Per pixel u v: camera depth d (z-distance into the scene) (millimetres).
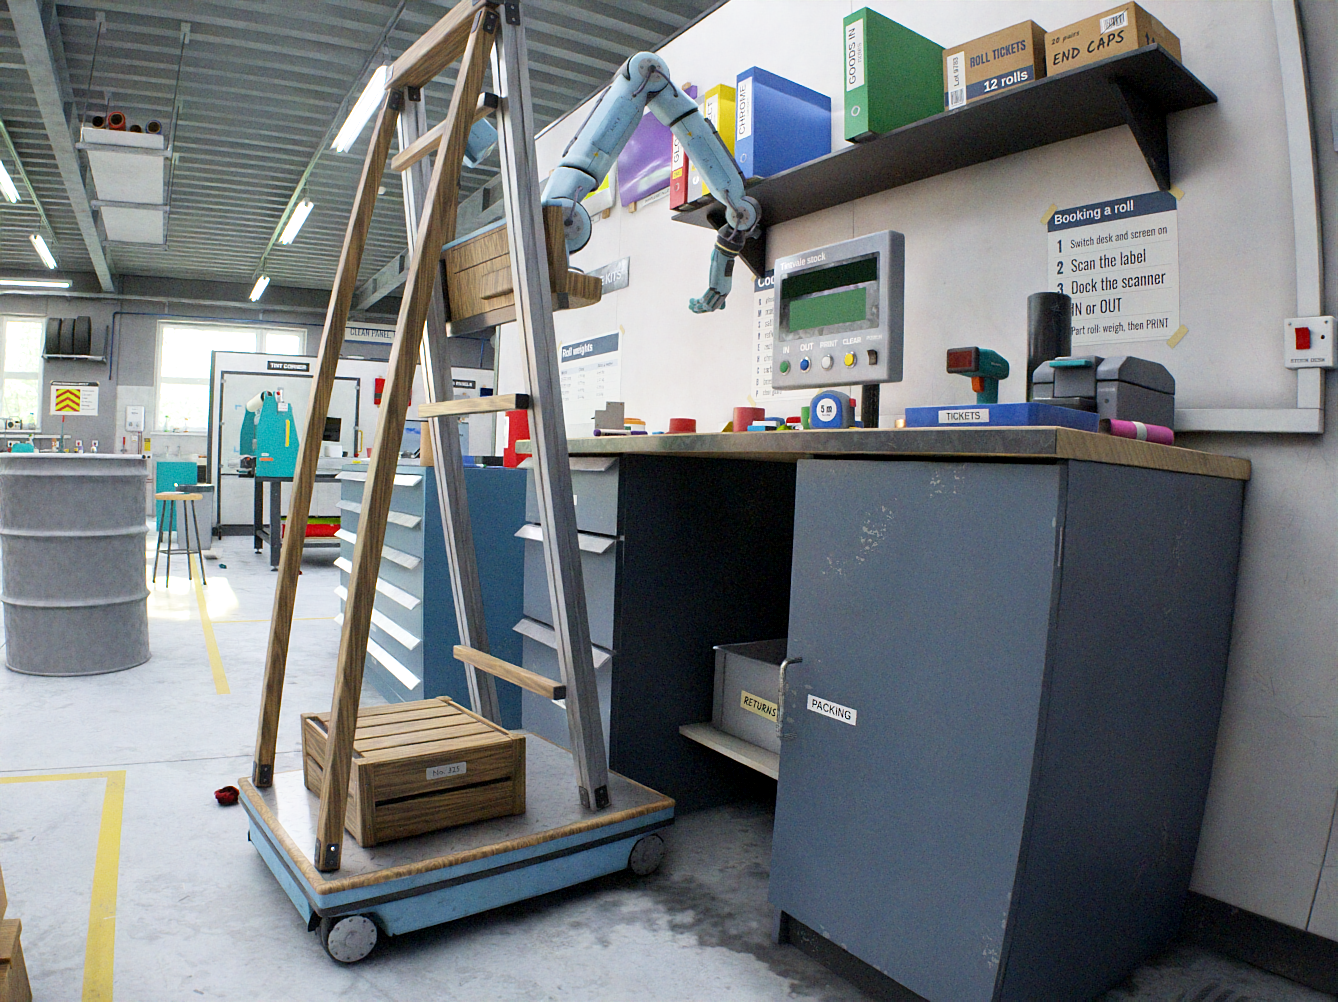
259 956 1262
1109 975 1204
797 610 1363
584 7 4593
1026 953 1032
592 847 1560
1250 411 1255
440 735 1557
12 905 1268
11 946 948
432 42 1472
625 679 1912
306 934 1353
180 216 8571
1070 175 1573
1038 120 1501
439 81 5730
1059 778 1016
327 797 1270
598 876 1584
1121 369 1199
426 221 1304
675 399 2874
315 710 2722
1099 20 1263
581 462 1974
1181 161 1359
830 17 2156
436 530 2486
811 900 1321
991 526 1038
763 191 2112
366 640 1297
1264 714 1262
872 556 1221
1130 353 1489
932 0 1841
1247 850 1268
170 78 5208
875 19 1681
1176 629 1174
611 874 1692
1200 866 1344
